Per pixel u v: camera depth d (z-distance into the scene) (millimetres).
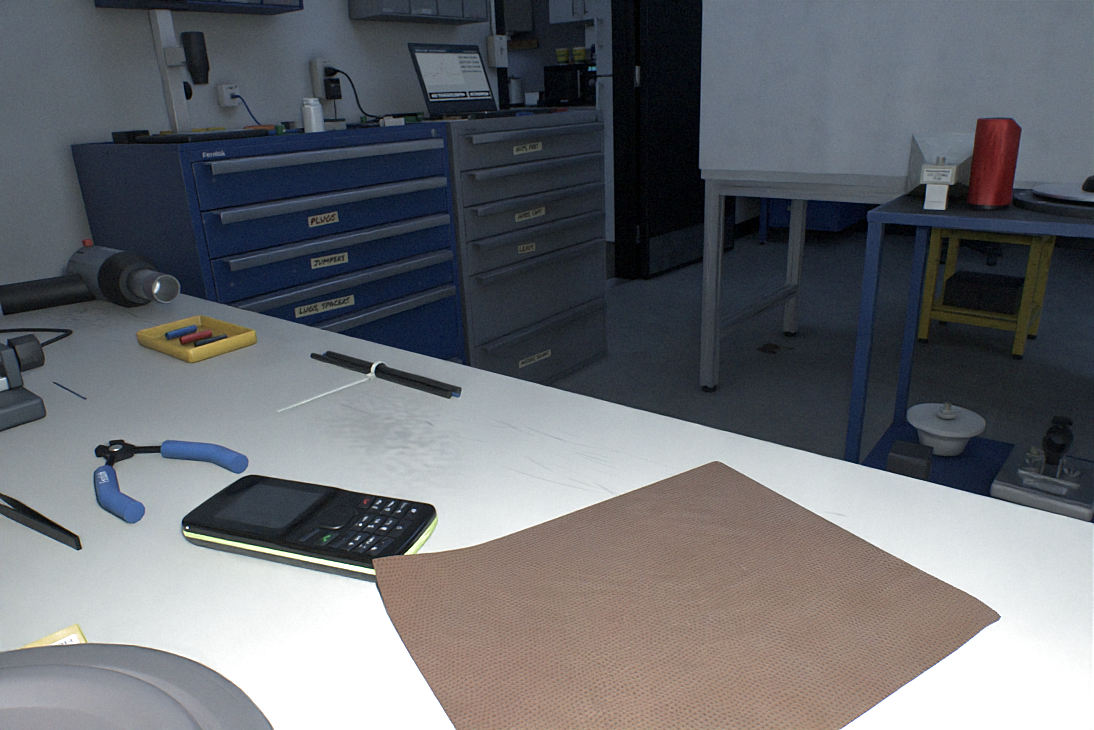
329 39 2313
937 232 2722
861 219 4844
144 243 1688
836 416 2276
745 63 2073
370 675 293
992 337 2905
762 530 374
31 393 560
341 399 570
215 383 615
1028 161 1710
